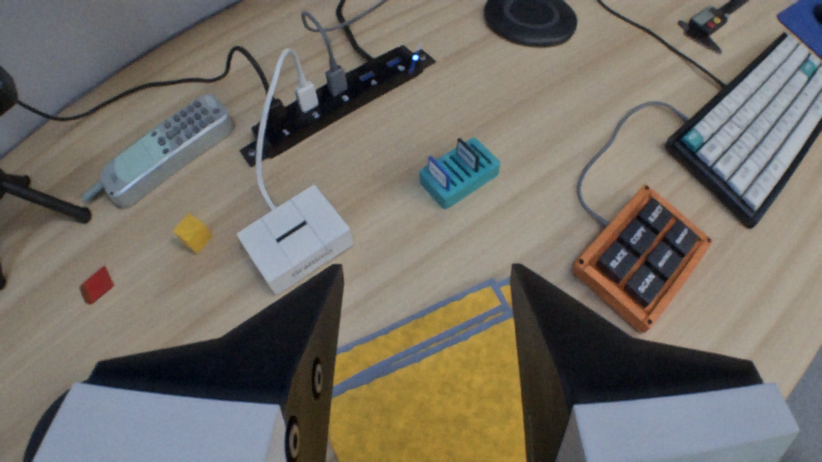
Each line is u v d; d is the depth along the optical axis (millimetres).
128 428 68
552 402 83
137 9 508
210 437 68
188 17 563
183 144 436
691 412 67
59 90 511
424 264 395
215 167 450
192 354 87
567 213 408
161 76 516
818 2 558
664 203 386
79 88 529
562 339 91
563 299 108
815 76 450
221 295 392
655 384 76
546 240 398
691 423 66
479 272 389
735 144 406
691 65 484
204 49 530
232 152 456
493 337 354
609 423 68
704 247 366
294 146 454
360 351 361
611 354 85
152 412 71
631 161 428
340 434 332
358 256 401
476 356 349
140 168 427
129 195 425
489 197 418
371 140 452
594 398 75
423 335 361
